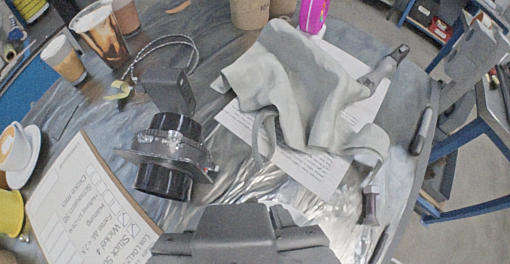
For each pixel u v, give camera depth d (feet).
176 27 1.382
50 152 0.891
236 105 1.050
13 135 0.690
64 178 0.816
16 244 0.588
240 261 0.209
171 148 0.605
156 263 0.241
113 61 1.113
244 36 1.317
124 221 0.755
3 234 0.585
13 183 0.718
